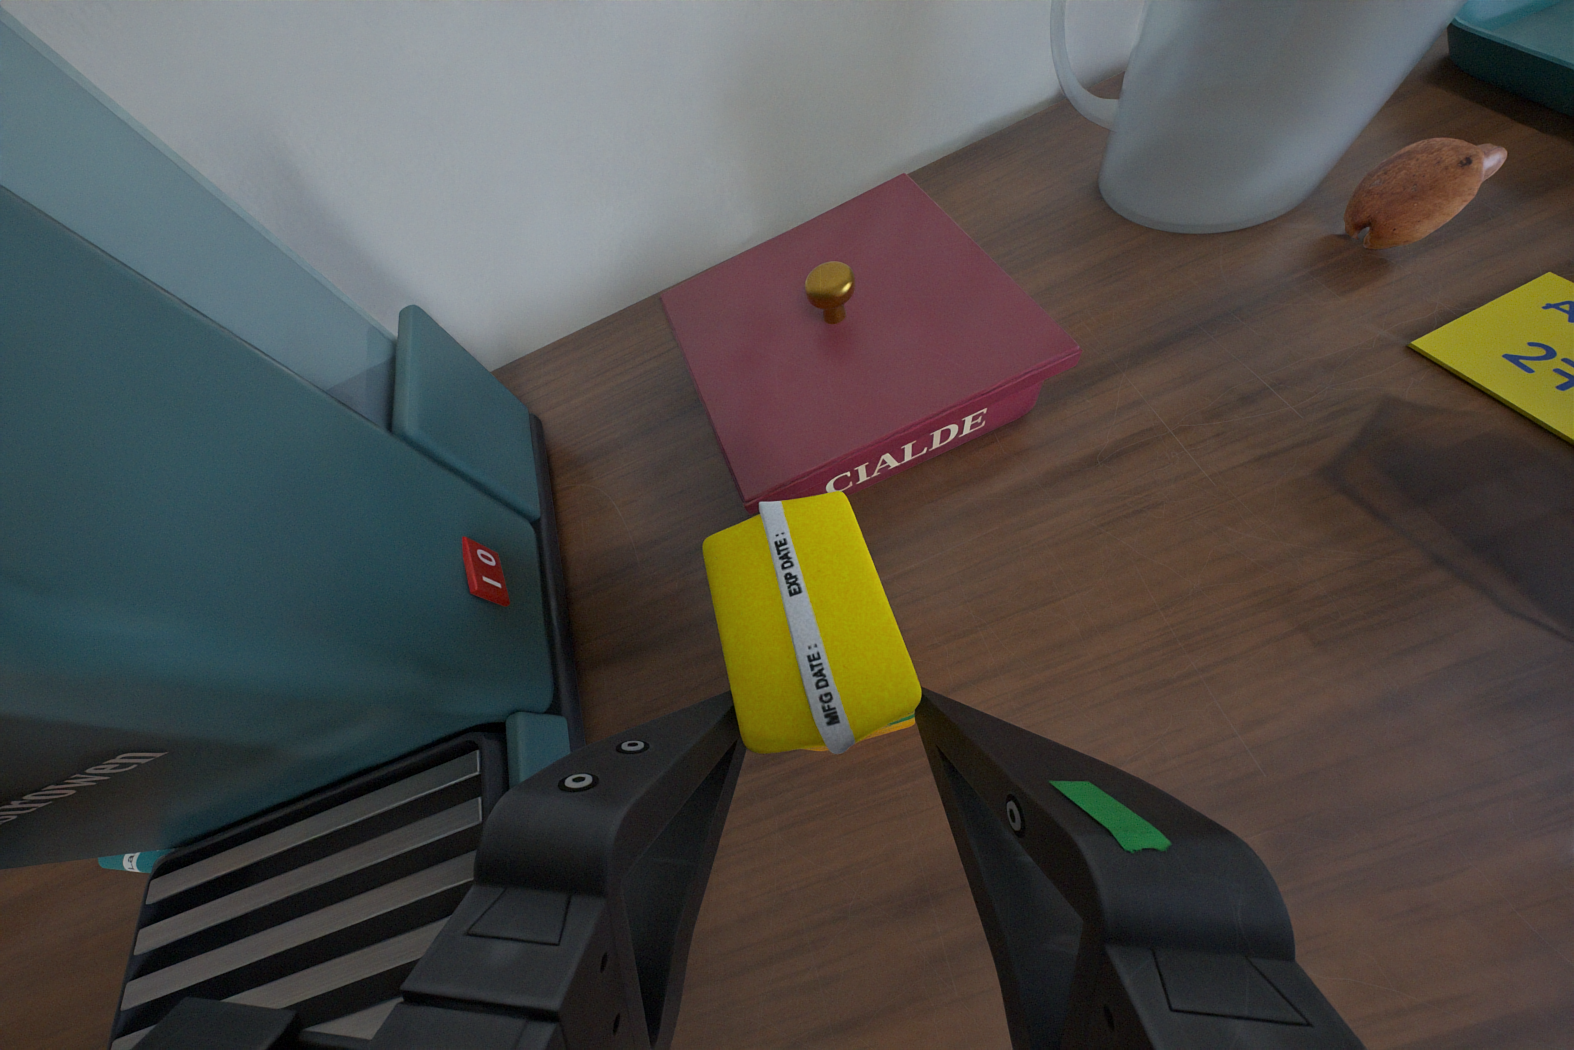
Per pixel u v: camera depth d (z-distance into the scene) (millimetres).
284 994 157
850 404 210
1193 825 62
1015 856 94
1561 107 224
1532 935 134
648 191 310
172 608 99
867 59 288
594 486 285
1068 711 182
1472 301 205
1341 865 149
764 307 247
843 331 227
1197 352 226
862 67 290
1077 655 189
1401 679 162
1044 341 198
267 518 124
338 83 232
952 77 309
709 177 314
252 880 211
